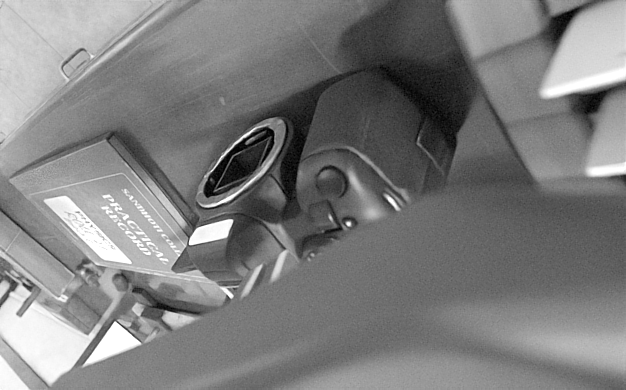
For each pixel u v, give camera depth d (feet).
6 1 4.585
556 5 0.251
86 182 1.229
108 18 3.843
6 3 4.624
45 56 5.207
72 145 1.170
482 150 0.391
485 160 0.397
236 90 0.587
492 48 0.272
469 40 0.273
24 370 4.670
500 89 0.287
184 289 1.553
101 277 2.304
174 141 0.831
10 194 2.093
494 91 0.289
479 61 0.279
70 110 1.008
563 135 0.295
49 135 1.212
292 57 0.453
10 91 6.759
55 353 4.568
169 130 0.810
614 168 0.242
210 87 0.625
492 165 0.398
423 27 0.337
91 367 0.256
